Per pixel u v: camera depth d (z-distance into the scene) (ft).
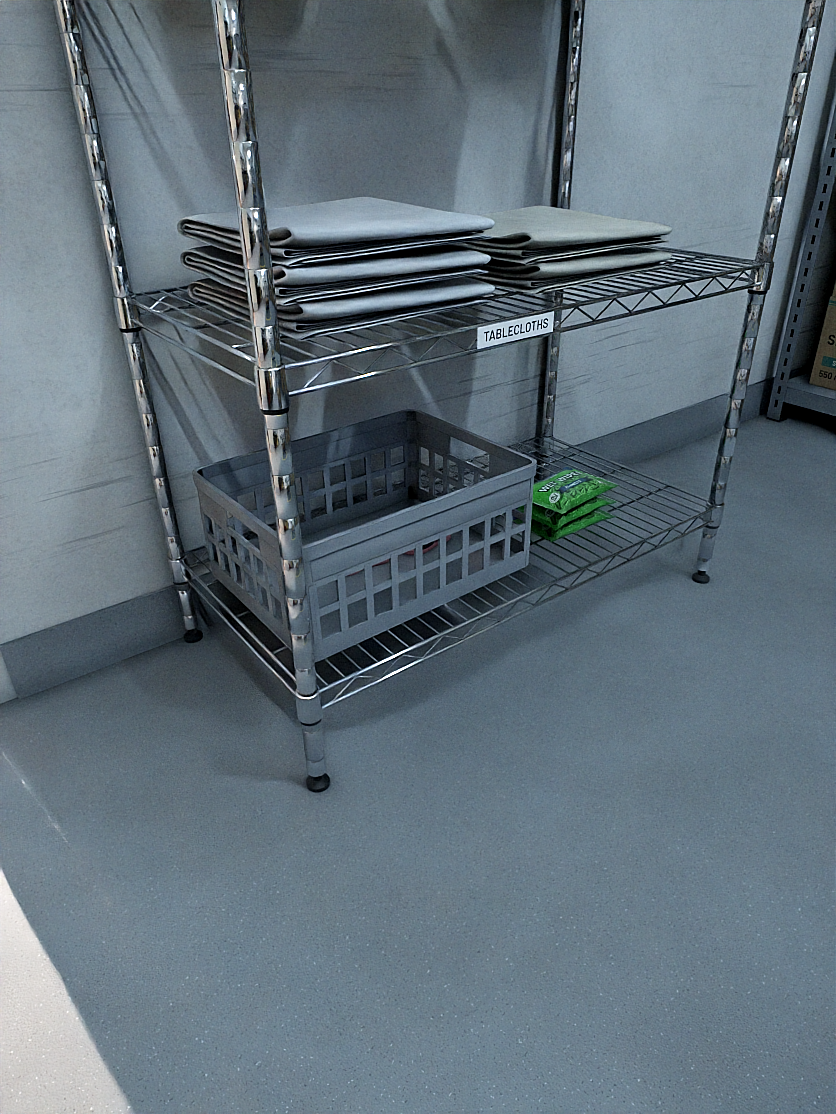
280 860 3.043
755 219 5.999
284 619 3.300
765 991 2.565
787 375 6.803
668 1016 2.500
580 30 4.215
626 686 3.906
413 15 3.737
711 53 5.017
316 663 4.111
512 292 3.313
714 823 3.161
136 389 3.569
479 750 3.539
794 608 4.472
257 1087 2.341
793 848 3.049
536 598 4.610
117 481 3.781
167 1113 2.285
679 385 6.275
